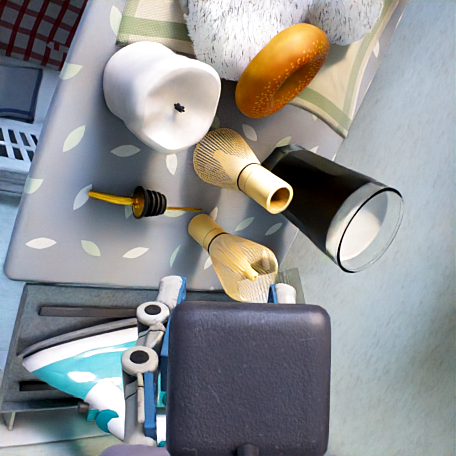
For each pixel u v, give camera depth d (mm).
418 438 593
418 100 656
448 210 608
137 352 180
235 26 358
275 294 229
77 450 527
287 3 371
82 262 433
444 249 606
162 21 358
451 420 563
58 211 392
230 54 372
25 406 481
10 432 497
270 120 479
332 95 510
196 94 332
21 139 1090
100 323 497
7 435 491
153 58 323
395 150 679
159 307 209
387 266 670
